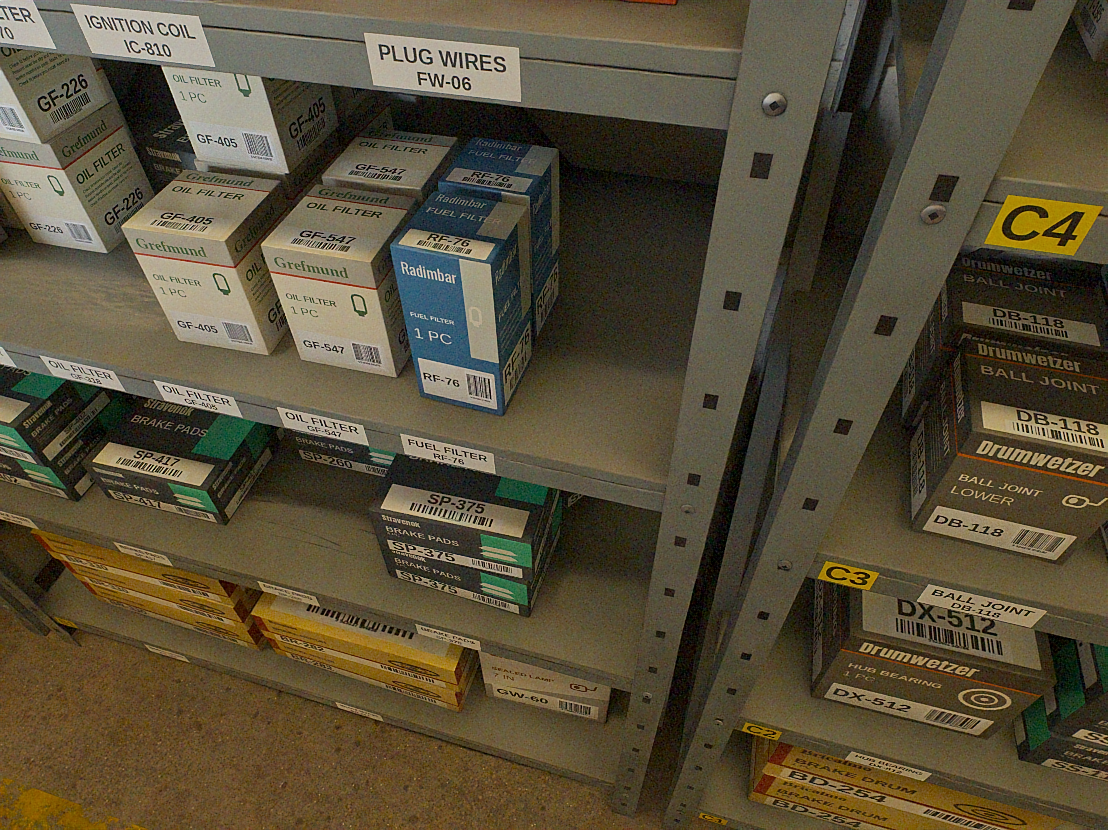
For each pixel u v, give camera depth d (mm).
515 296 519
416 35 333
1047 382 476
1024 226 317
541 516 734
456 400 563
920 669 667
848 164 731
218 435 900
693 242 709
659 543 561
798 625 814
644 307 644
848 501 549
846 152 723
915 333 367
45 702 1226
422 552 769
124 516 906
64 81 637
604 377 586
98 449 888
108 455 881
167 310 599
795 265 715
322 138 624
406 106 832
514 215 493
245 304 571
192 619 1140
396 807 1108
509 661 987
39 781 1142
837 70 680
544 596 822
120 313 651
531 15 330
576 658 772
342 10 339
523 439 543
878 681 702
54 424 867
